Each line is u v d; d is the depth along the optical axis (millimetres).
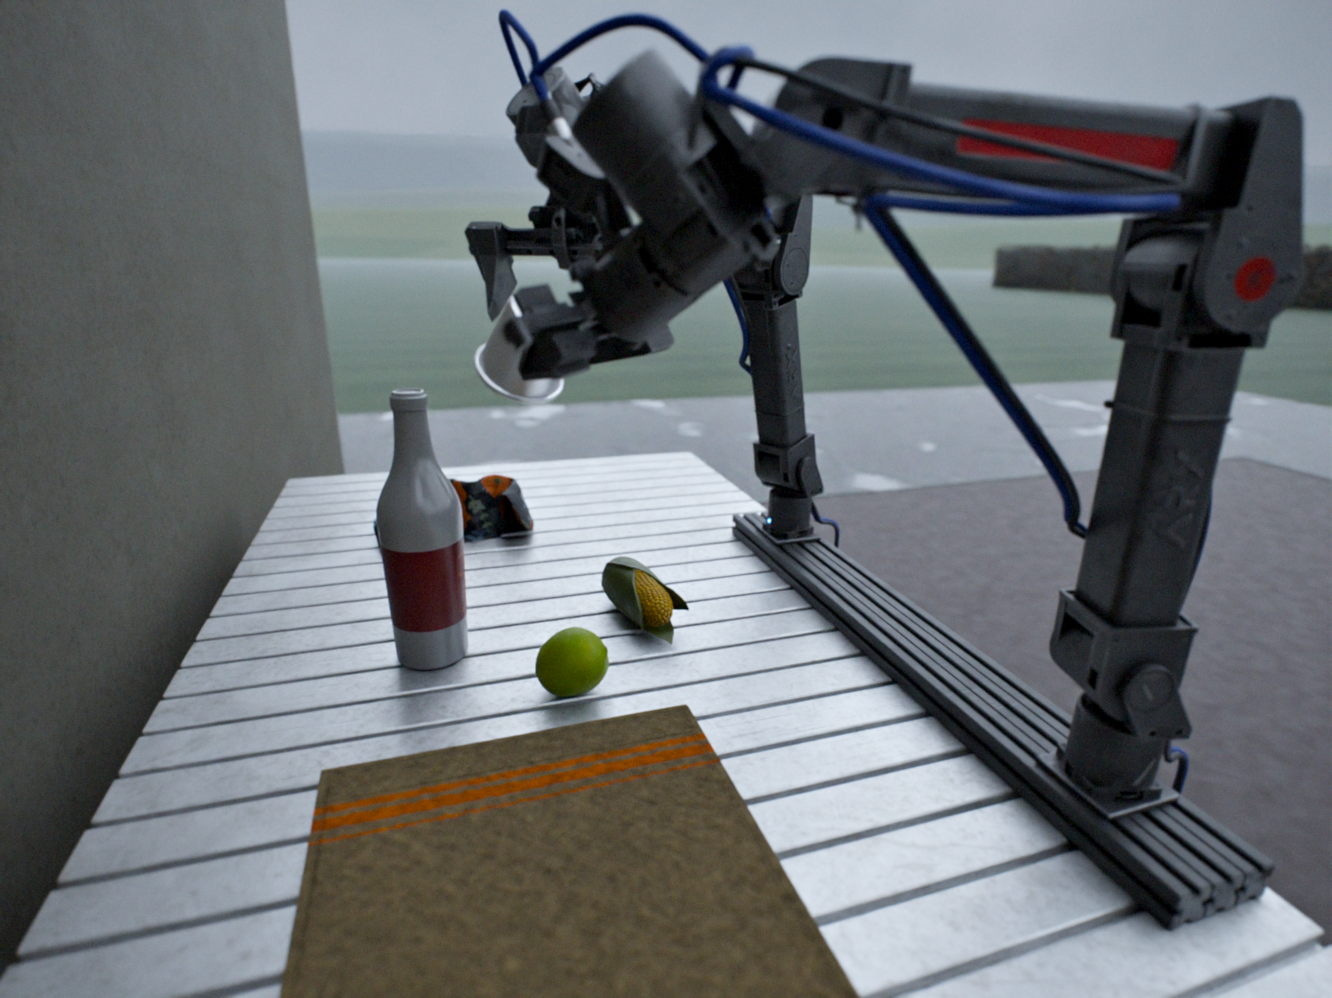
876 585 892
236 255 1475
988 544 3069
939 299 399
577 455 4292
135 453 896
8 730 591
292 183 2225
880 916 472
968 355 418
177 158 1149
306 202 2480
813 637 821
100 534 785
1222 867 474
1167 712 484
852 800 574
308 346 2274
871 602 851
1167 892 460
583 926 456
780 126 340
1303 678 2099
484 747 621
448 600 725
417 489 684
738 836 530
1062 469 461
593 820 543
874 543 3058
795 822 550
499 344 514
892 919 469
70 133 789
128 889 478
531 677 742
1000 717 631
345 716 665
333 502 1233
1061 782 550
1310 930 463
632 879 492
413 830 530
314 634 806
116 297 878
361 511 1196
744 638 816
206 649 771
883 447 4605
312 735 638
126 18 976
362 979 419
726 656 779
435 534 694
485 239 590
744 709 694
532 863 503
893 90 356
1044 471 4144
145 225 991
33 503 659
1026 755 582
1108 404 472
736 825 541
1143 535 456
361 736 642
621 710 683
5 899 564
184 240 1153
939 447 4632
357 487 1310
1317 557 2990
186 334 1126
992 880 500
